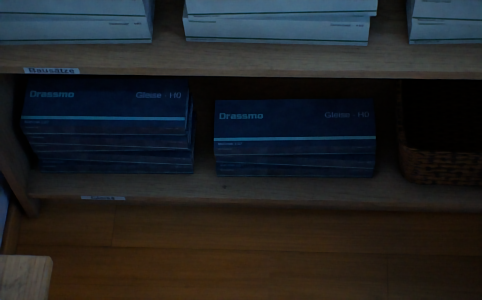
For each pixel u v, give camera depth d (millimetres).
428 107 1630
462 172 1502
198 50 1253
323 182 1574
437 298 1560
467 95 1637
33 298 1062
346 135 1512
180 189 1582
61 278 1612
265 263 1606
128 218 1660
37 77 1647
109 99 1497
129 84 1509
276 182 1579
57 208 1677
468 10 1166
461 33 1217
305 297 1573
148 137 1494
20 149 1558
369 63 1229
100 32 1244
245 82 1679
